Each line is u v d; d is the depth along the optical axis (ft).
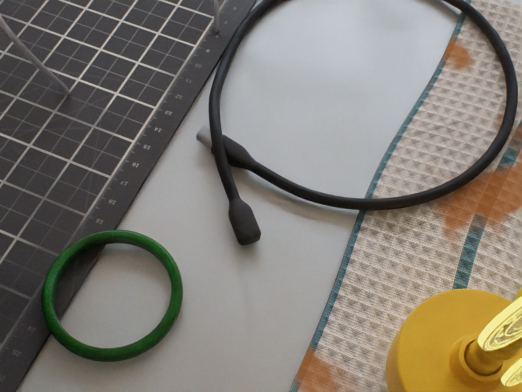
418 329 1.005
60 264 1.104
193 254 1.158
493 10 1.426
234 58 1.368
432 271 1.139
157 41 1.373
